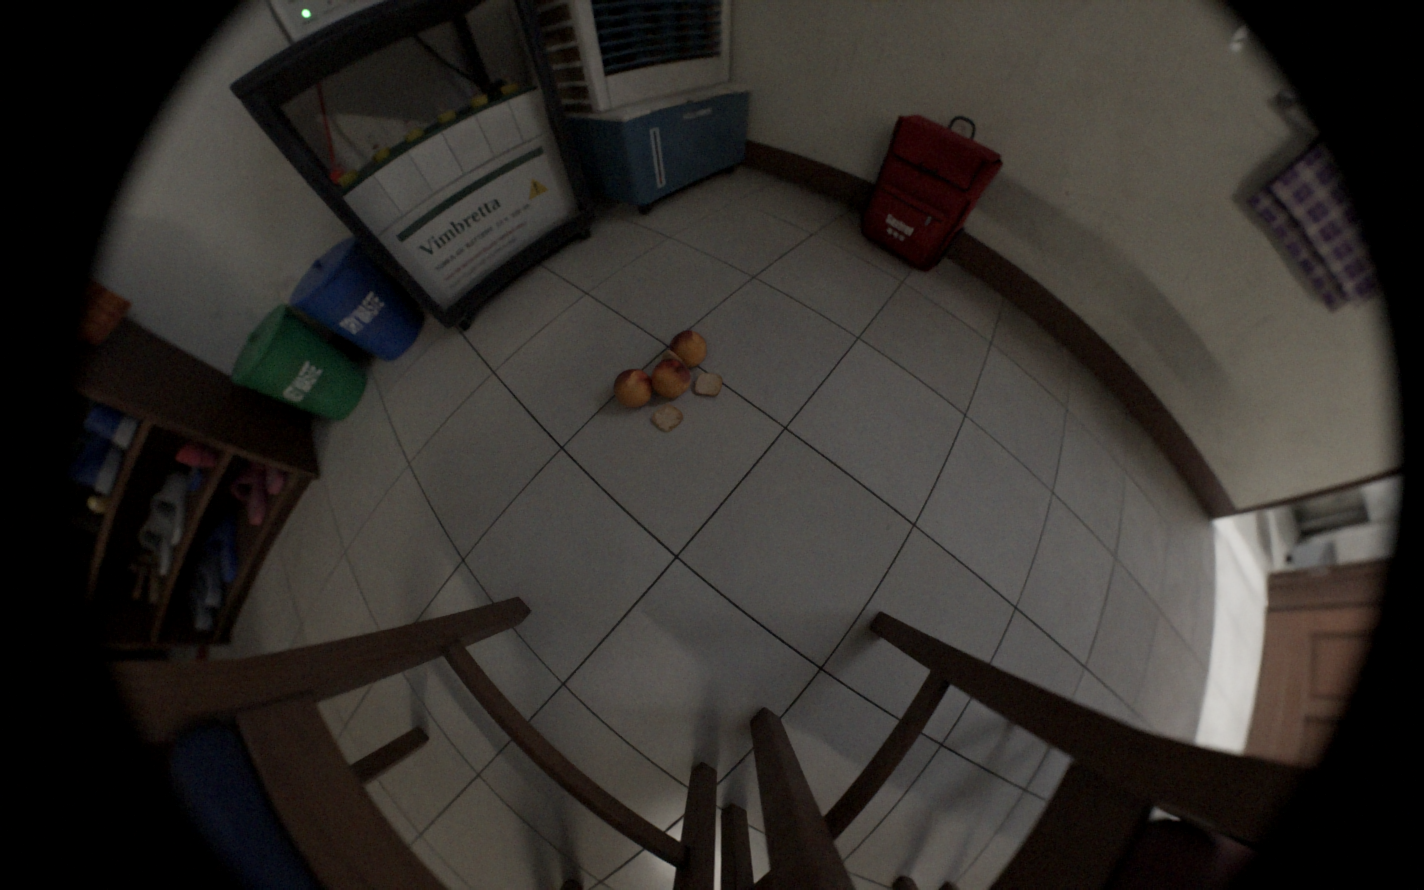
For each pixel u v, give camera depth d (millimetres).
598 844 283
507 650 402
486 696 227
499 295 683
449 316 556
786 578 464
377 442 525
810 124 693
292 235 301
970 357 635
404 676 357
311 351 398
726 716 385
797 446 542
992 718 362
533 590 442
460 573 441
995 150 459
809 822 162
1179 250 284
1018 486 521
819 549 480
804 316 653
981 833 269
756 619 441
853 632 433
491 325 643
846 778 342
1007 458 543
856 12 356
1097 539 475
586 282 689
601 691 391
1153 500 507
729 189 870
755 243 749
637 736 367
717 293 672
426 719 333
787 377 593
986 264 706
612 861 270
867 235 773
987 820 279
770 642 428
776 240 758
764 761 268
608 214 812
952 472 530
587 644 417
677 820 313
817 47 478
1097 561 457
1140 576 434
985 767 326
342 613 379
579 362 599
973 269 748
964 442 554
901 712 381
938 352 634
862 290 695
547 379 584
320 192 200
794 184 901
